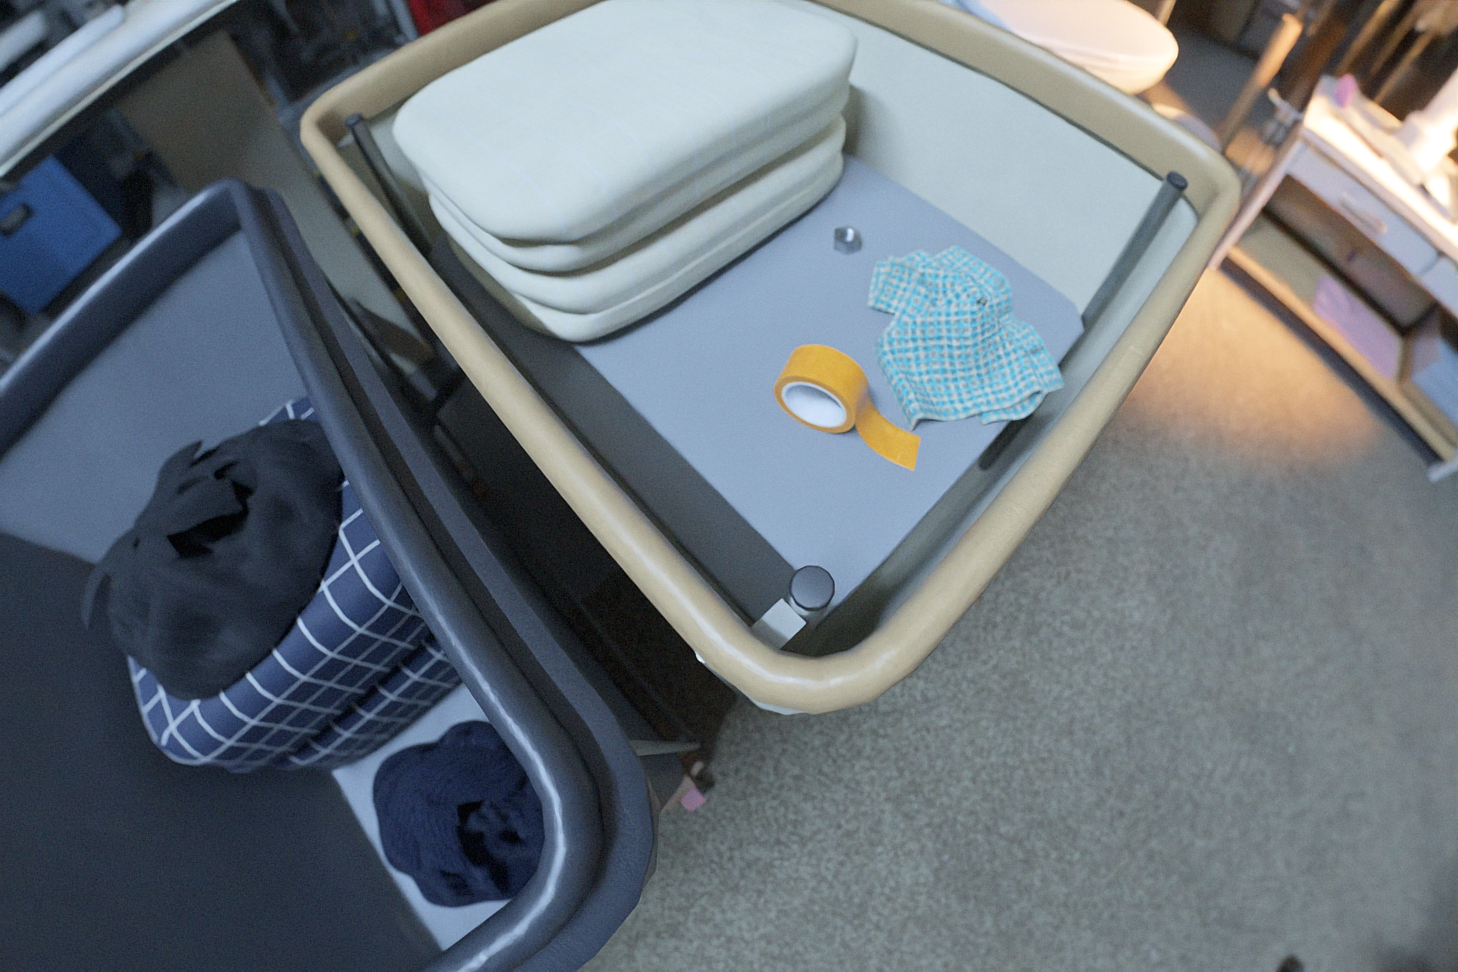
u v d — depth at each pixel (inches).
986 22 19.20
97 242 54.17
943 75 22.64
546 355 23.37
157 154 21.43
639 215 19.14
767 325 23.47
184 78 20.04
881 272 23.98
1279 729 31.89
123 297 17.08
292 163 28.07
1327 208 44.14
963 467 20.35
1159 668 35.27
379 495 10.92
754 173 22.55
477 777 23.92
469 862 23.05
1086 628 37.11
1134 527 40.12
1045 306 23.53
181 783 19.92
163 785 18.79
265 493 19.82
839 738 35.27
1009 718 34.94
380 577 21.17
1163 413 44.41
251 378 24.88
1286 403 44.31
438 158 18.12
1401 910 23.46
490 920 7.86
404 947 24.55
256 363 24.63
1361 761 29.42
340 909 23.16
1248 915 26.29
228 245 20.02
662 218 19.96
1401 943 22.33
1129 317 22.35
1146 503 40.90
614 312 21.74
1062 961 27.29
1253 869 27.72
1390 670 32.09
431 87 20.64
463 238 21.94
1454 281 29.58
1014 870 30.49
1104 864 29.84
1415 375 37.84
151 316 18.86
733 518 19.94
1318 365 46.21
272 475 19.83
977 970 27.78
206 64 20.47
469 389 48.44
